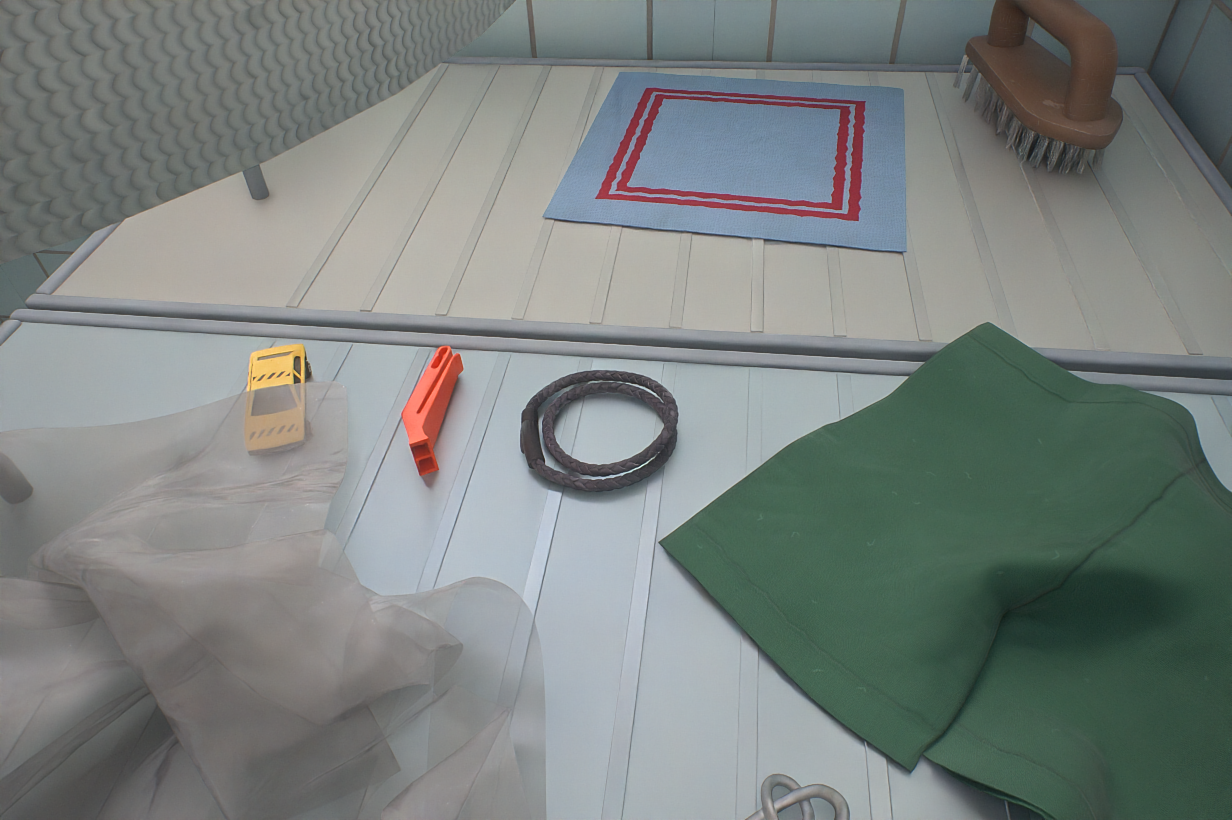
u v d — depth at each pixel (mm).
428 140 635
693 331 462
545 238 535
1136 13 663
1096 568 307
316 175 603
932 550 344
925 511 366
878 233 525
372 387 443
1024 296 479
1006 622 328
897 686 310
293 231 552
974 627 314
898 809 286
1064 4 554
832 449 394
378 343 468
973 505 369
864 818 284
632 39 725
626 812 288
